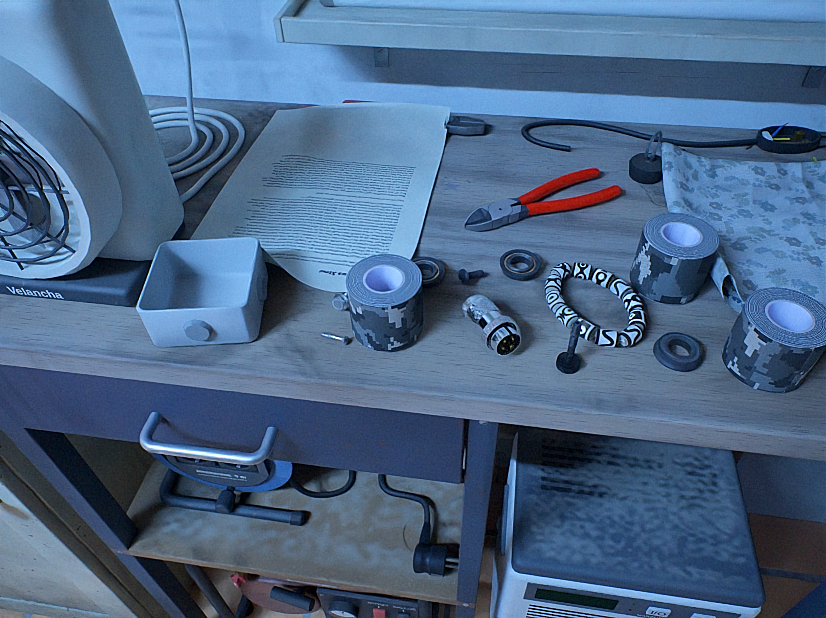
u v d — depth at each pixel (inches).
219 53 28.95
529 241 22.12
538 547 28.82
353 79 28.84
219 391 19.63
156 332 18.40
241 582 39.72
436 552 30.39
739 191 23.48
